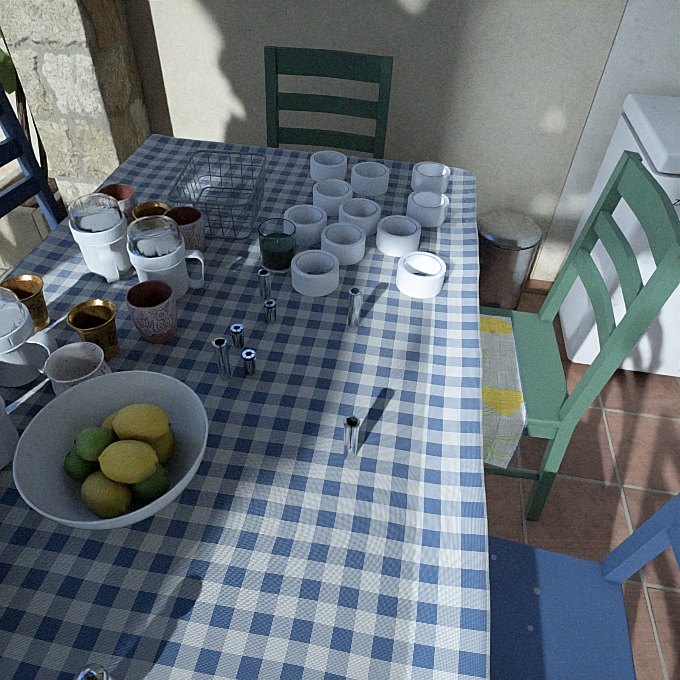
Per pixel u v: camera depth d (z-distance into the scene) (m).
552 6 1.740
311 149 2.206
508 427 1.295
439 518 0.772
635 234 1.626
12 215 2.173
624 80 1.849
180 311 1.076
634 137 1.685
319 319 1.073
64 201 2.220
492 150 2.086
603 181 1.899
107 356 0.973
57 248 1.210
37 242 2.250
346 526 0.759
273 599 0.685
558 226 2.255
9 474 0.801
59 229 1.256
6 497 0.774
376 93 2.014
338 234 1.250
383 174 1.421
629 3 1.701
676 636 1.373
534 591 0.994
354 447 0.816
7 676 0.615
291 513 0.771
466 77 1.925
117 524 0.662
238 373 0.961
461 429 0.883
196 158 1.557
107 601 0.677
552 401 1.327
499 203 2.229
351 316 1.035
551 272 2.411
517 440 1.312
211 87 2.101
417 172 1.434
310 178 1.493
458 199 1.431
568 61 1.838
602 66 1.831
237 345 0.996
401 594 0.695
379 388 0.947
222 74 2.061
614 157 1.825
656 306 1.019
